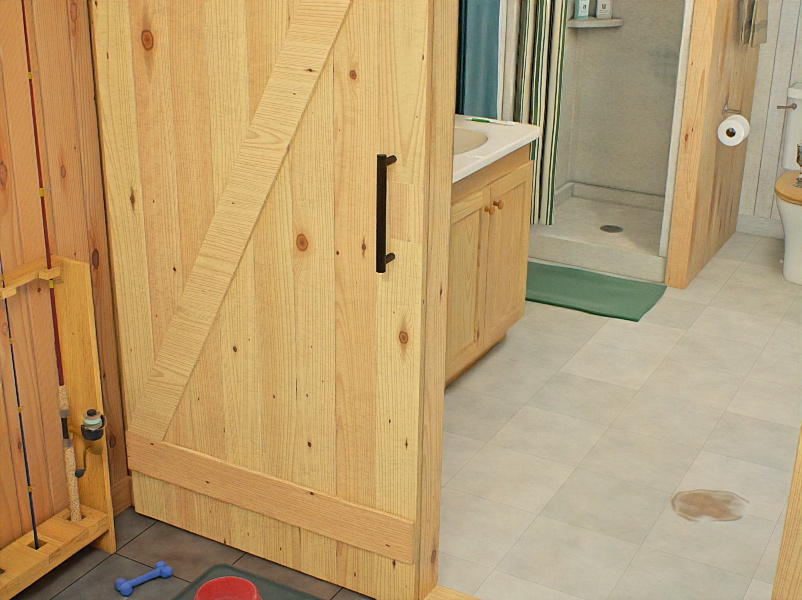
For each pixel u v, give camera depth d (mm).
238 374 2850
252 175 2605
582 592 2928
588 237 5377
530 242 5221
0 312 2703
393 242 2493
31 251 2753
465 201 3665
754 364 4219
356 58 2387
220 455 2976
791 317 4642
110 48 2708
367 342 2618
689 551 3103
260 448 2898
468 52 4442
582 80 5782
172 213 2782
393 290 2535
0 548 2856
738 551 3106
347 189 2507
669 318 4613
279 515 2922
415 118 2365
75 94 2782
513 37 4938
